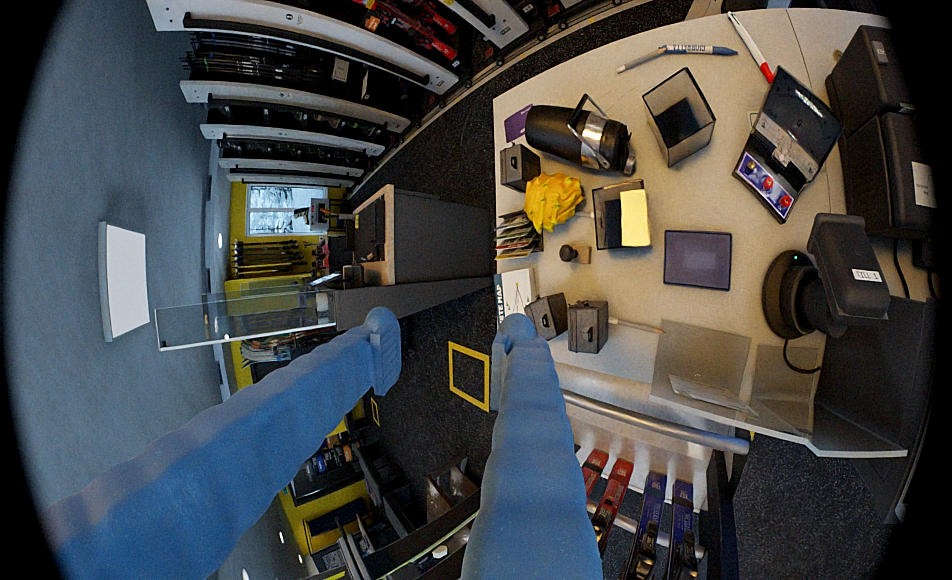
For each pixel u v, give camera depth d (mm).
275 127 1872
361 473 5665
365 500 5574
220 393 2273
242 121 1608
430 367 2373
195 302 1782
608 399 972
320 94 1674
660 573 754
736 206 206
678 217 278
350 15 1104
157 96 645
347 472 5544
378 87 2069
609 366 378
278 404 70
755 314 193
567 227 426
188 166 1437
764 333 181
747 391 197
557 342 457
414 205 1231
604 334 352
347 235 1524
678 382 214
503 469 52
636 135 310
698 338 262
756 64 135
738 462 403
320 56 1514
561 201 367
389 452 3670
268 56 1263
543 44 1187
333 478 5228
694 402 152
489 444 1797
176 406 1073
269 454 61
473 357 1875
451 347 2082
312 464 3974
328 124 2319
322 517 4533
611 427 944
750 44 128
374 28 1132
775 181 146
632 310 345
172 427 937
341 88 1804
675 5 592
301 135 2047
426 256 1304
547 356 125
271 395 70
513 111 492
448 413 2196
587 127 307
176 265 1329
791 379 141
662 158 285
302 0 781
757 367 187
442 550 590
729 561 230
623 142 286
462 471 1850
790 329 143
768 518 375
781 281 153
